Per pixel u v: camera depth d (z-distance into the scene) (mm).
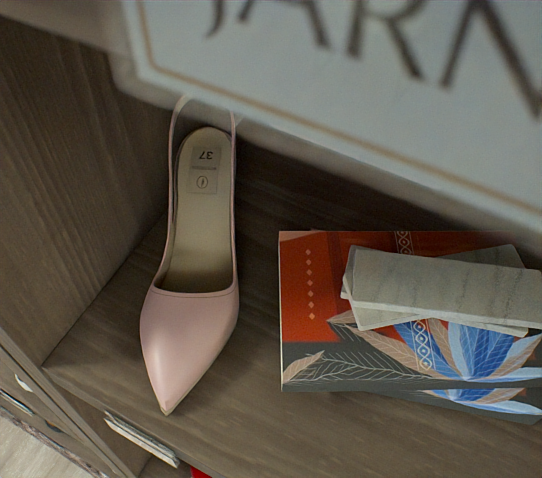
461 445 438
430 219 571
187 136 543
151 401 459
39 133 365
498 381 424
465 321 436
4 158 345
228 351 485
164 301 464
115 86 418
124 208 502
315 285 462
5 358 539
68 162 404
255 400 460
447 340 433
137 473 837
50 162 386
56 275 447
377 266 438
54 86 359
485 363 422
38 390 603
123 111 440
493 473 425
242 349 487
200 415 452
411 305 417
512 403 431
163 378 441
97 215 467
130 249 542
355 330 438
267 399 460
